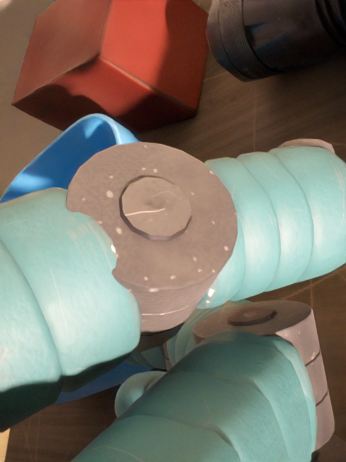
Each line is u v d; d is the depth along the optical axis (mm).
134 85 210
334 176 60
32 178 232
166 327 56
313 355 65
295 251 57
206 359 56
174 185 52
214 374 53
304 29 156
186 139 227
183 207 51
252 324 67
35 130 586
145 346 59
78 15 221
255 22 164
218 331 67
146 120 238
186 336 79
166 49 218
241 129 203
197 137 222
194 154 219
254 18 164
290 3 154
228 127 209
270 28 163
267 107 196
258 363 55
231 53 176
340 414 139
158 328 55
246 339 62
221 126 212
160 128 244
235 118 207
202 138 219
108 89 218
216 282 54
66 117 252
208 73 230
